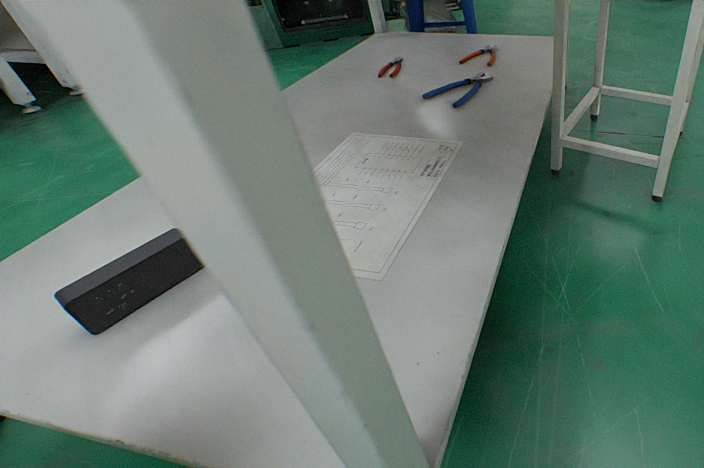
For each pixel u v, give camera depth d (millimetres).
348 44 2342
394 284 610
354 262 648
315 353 202
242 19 140
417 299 586
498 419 649
